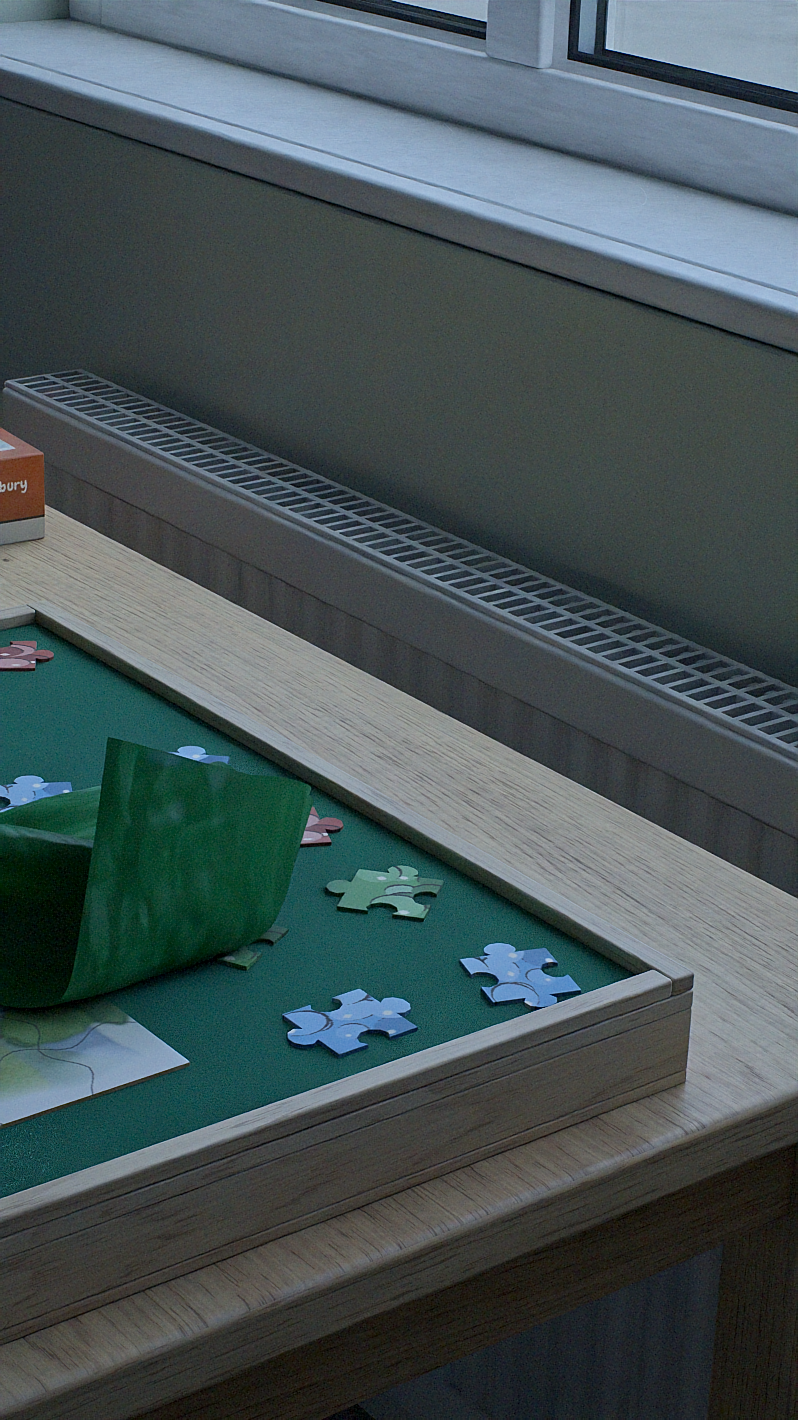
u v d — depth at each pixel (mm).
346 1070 1029
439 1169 1041
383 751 1413
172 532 1902
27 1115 988
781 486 1559
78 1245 941
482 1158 1054
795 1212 1201
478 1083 1038
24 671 1383
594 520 1695
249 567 1833
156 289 2039
